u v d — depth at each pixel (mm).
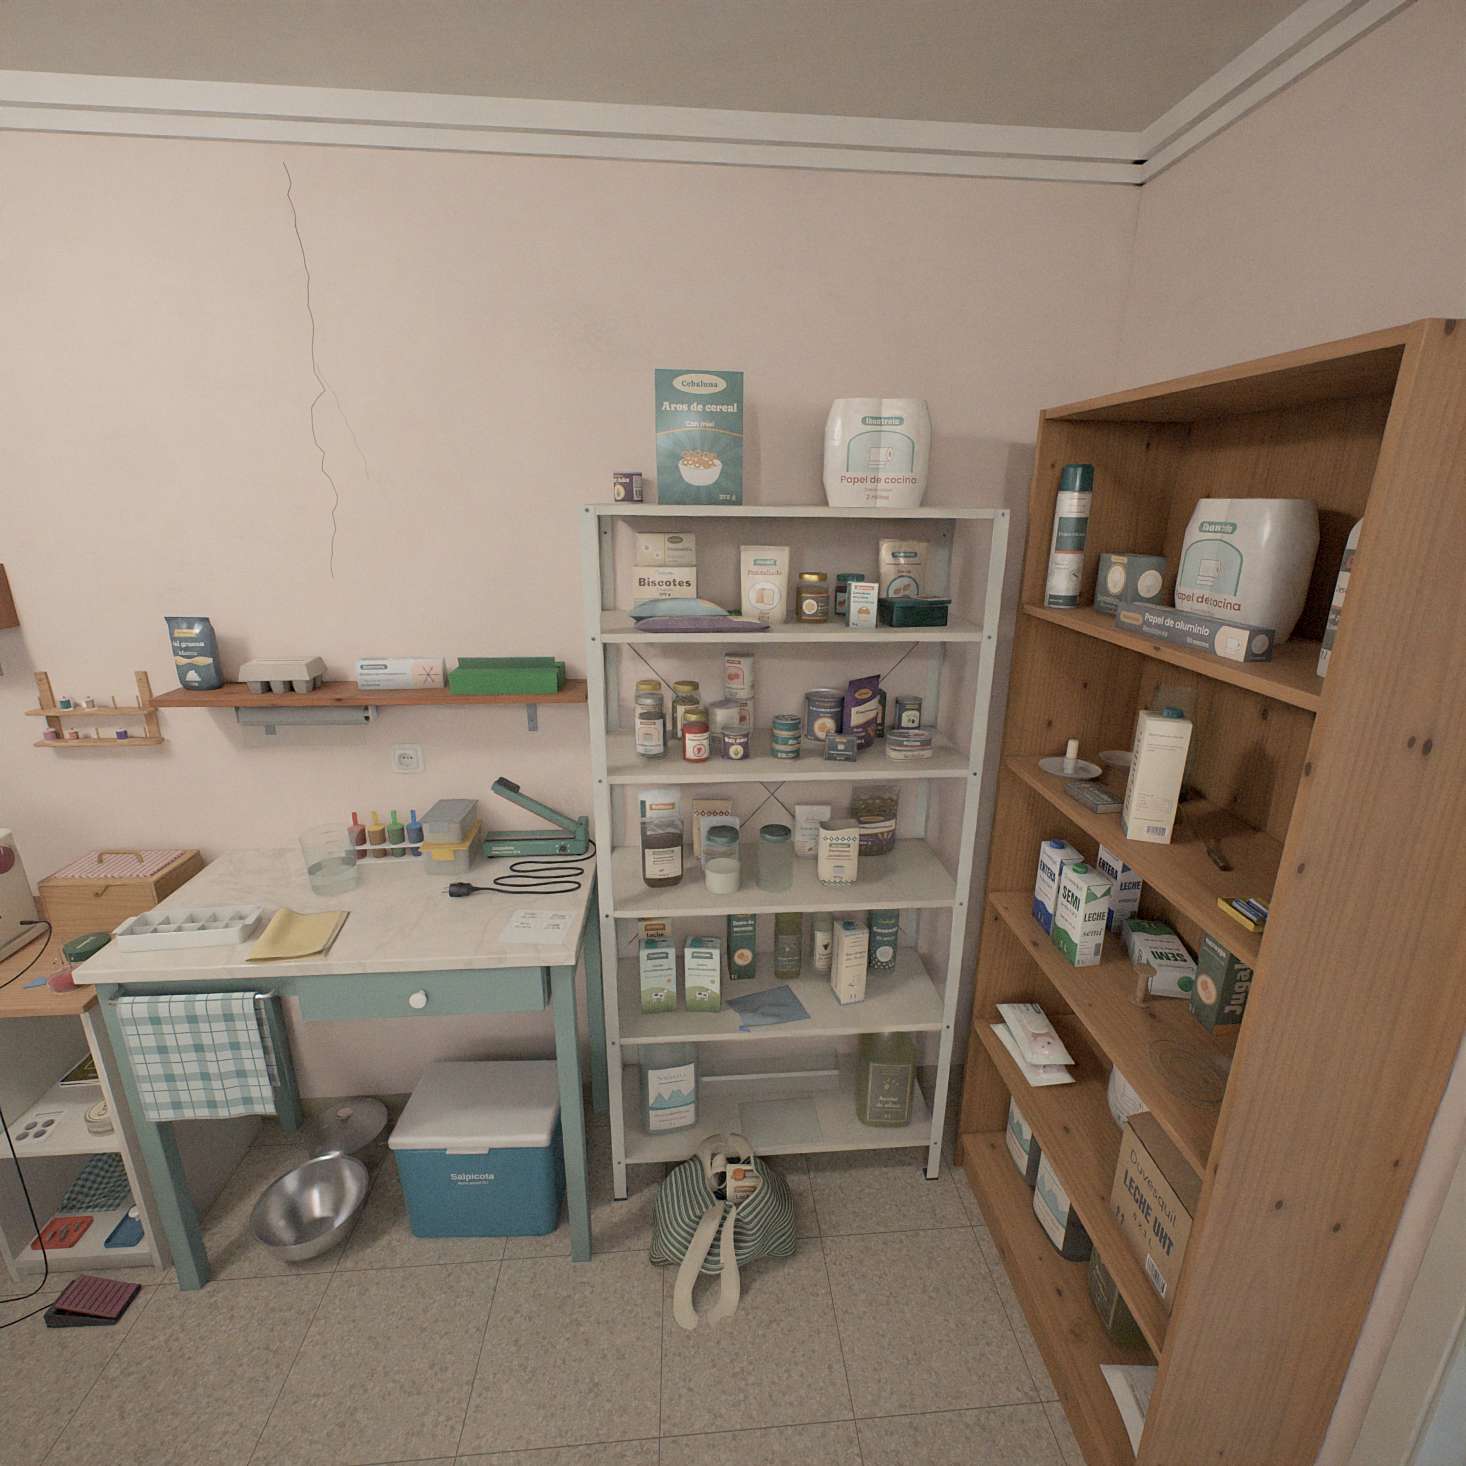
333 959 1543
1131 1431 1401
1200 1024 1412
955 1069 2435
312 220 1618
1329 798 907
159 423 1706
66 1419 1534
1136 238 1758
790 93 1518
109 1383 1597
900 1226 1961
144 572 1795
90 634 1826
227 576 1814
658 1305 1763
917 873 1967
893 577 1835
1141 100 1528
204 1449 1489
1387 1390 1149
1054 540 1576
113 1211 1903
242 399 1706
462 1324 1718
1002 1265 1865
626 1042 1881
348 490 1780
